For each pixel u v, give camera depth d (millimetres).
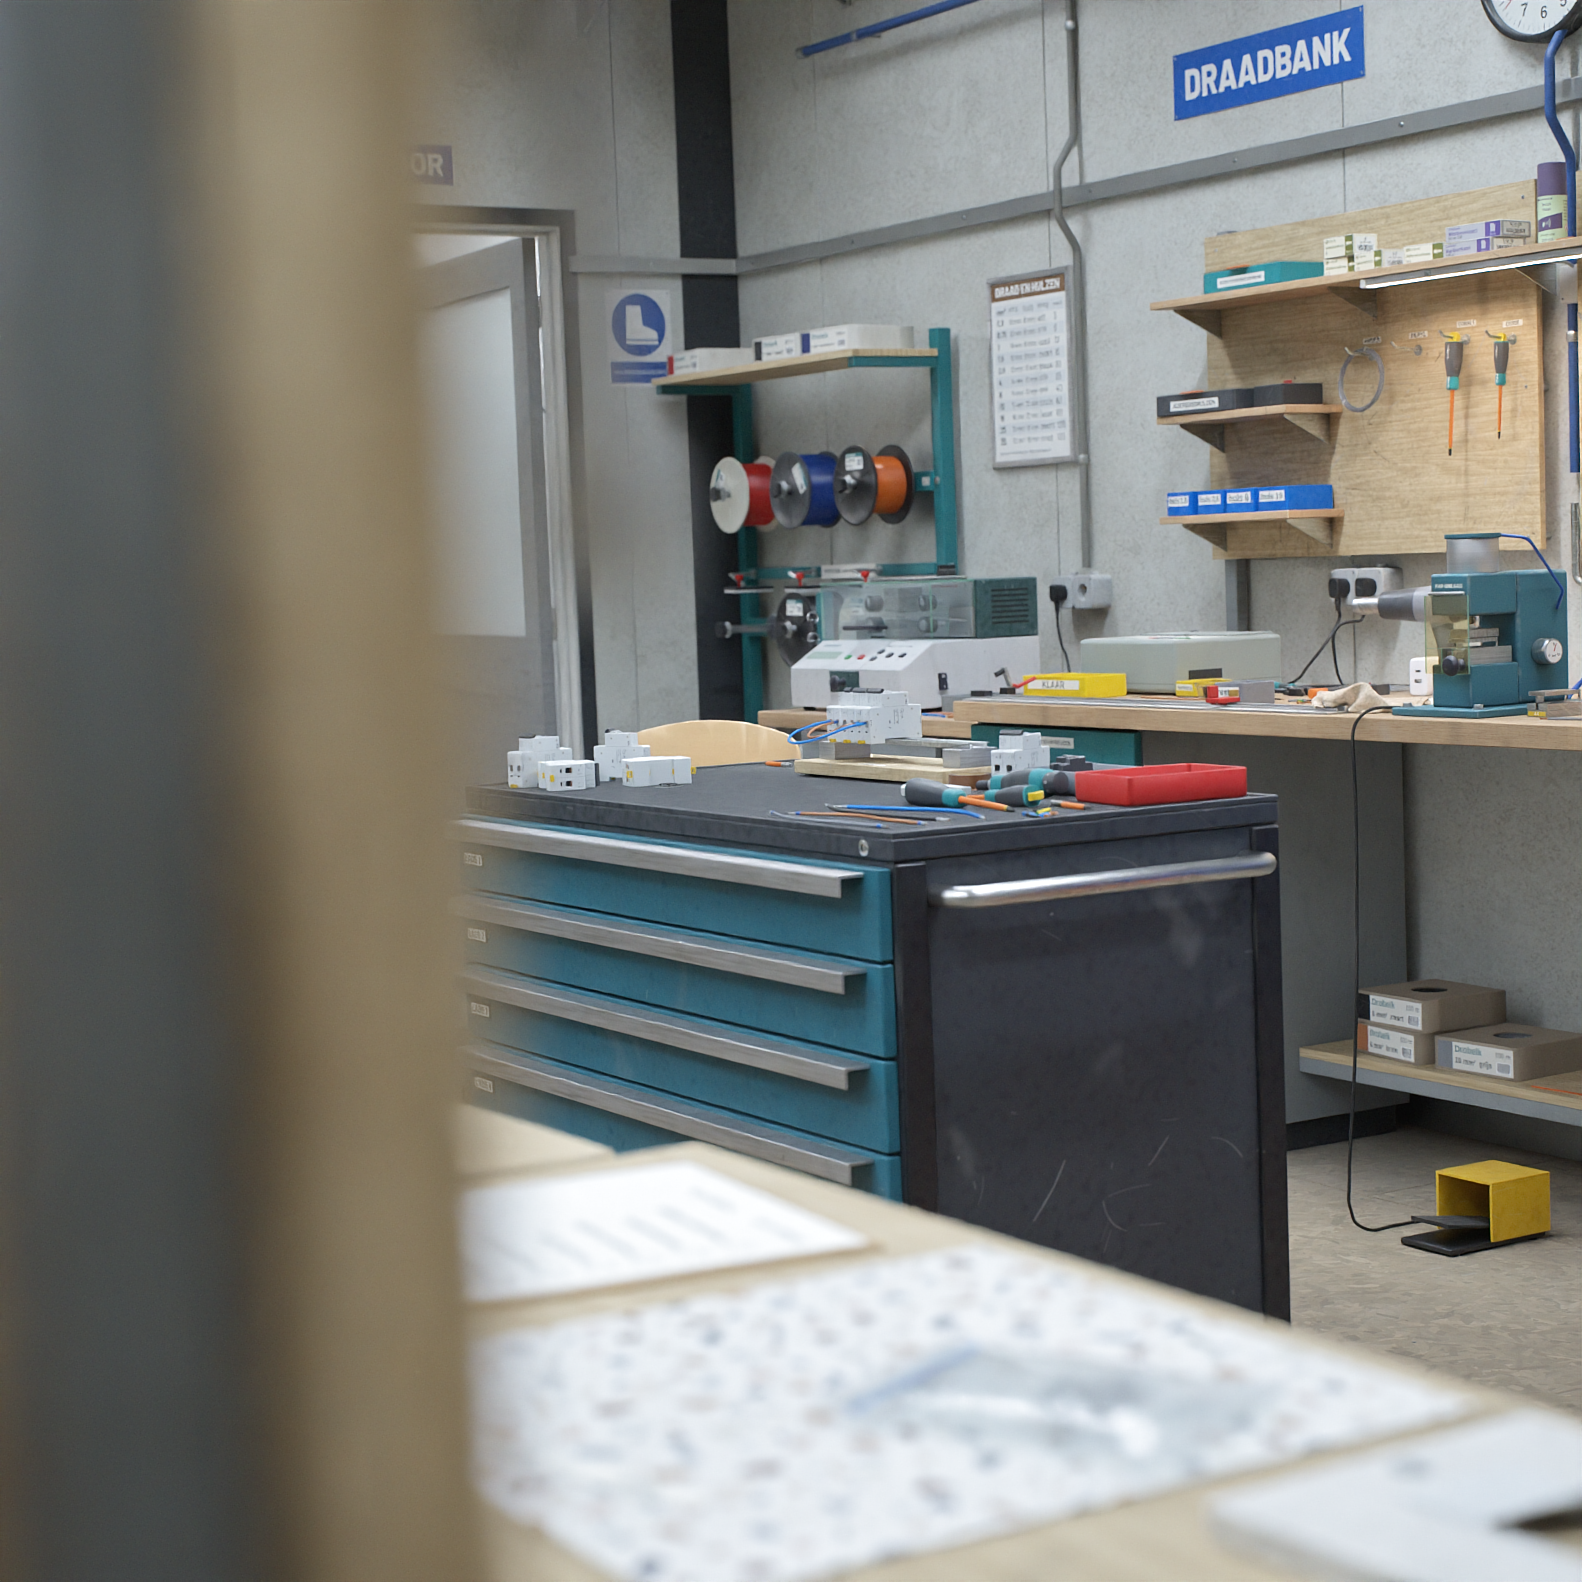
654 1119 3509
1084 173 6555
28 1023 240
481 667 227
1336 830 5665
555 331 7658
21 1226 247
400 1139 225
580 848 3625
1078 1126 3255
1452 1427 1036
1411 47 5642
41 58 234
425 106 222
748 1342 1178
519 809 3883
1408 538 5672
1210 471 6171
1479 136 5504
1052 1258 1305
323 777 228
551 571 9006
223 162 237
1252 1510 920
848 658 6508
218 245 239
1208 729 5167
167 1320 245
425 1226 227
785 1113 3305
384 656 222
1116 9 6413
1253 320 6017
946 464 7024
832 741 3946
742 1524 956
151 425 240
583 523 280
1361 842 5700
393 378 222
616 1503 982
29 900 238
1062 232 6641
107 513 239
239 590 241
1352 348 5768
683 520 7850
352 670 222
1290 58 5935
